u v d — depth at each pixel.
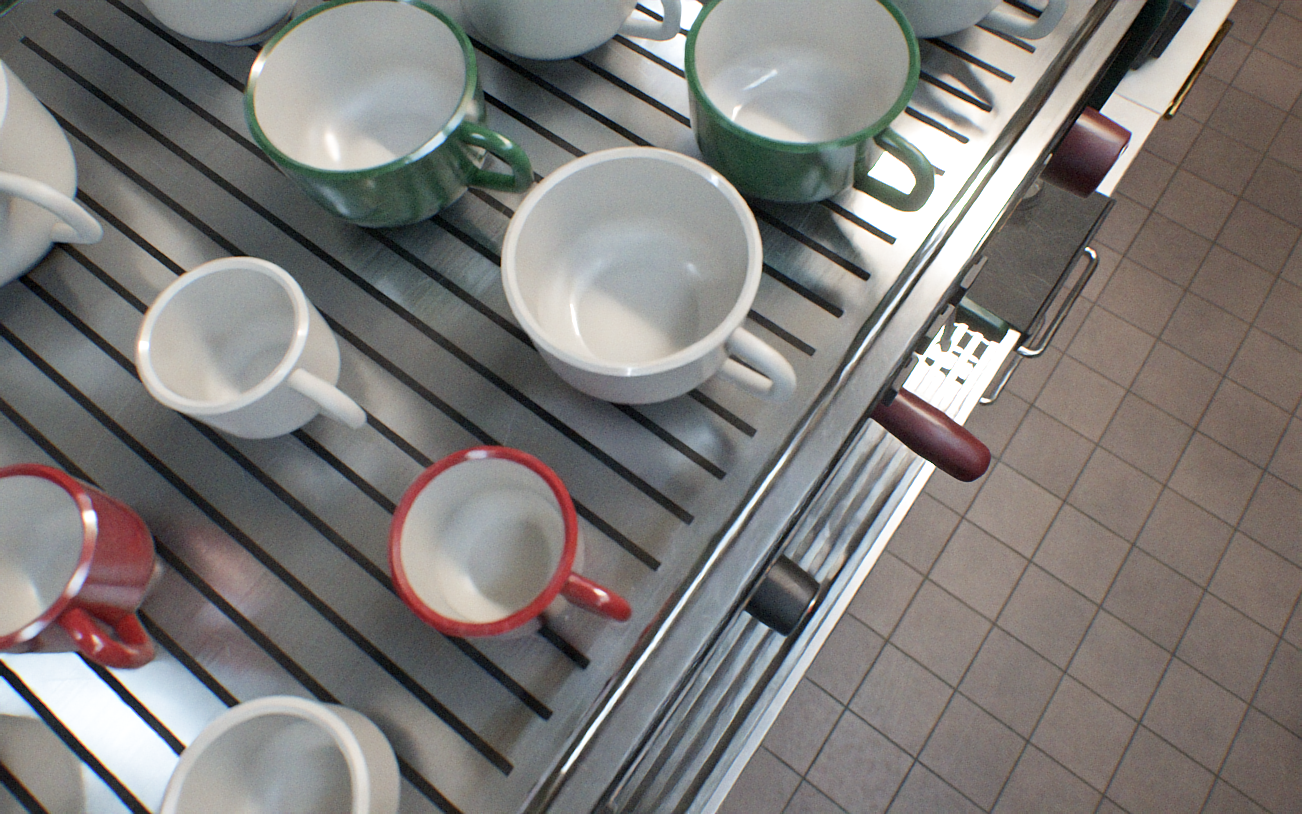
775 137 0.373
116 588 0.281
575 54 0.382
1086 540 1.662
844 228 0.368
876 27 0.345
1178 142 2.003
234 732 0.252
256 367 0.338
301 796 0.280
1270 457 1.715
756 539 0.318
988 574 1.643
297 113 0.358
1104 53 0.400
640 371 0.279
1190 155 1.989
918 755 1.528
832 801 1.503
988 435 1.747
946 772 1.516
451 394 0.343
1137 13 0.409
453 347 0.351
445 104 0.379
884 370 0.343
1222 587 1.623
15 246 0.333
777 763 1.528
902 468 0.716
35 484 0.285
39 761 0.296
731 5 0.345
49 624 0.260
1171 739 1.528
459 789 0.289
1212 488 1.695
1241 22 2.132
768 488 0.270
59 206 0.314
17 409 0.346
